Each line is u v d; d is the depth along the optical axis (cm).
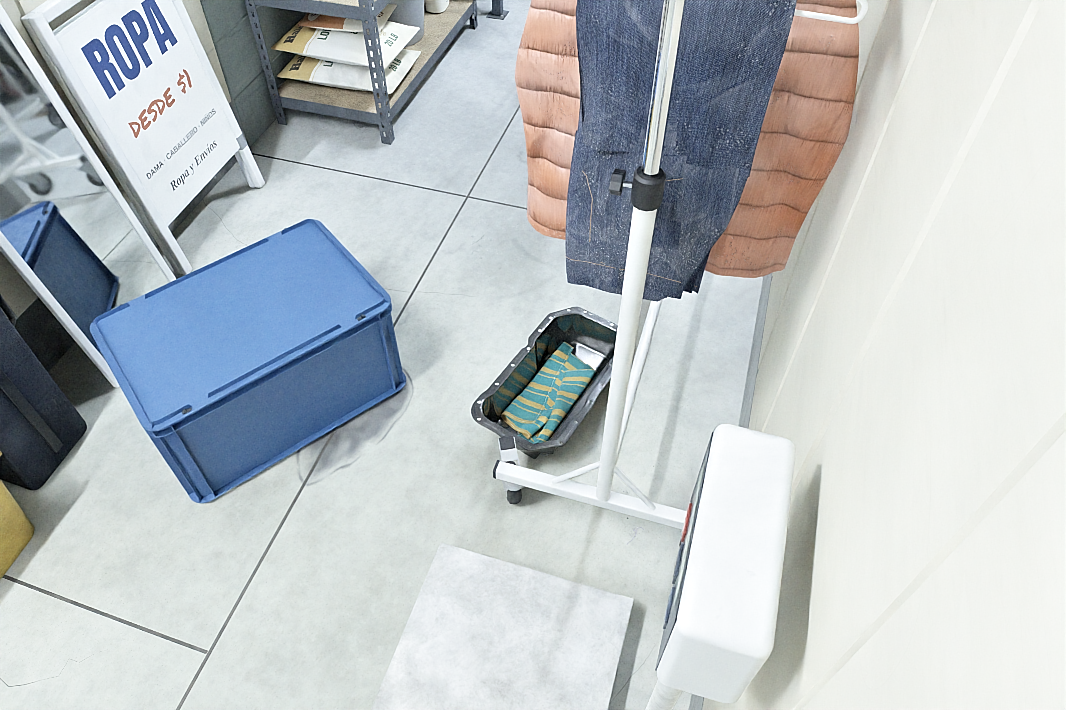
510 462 178.9
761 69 93.3
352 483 185.5
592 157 111.0
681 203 112.1
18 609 164.6
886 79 100.7
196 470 173.8
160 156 214.5
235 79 255.1
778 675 80.9
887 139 91.1
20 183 170.9
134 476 186.4
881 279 77.9
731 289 227.5
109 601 166.1
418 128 279.8
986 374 45.2
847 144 122.5
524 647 153.9
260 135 276.9
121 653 158.9
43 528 177.2
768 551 72.7
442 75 303.1
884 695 48.6
